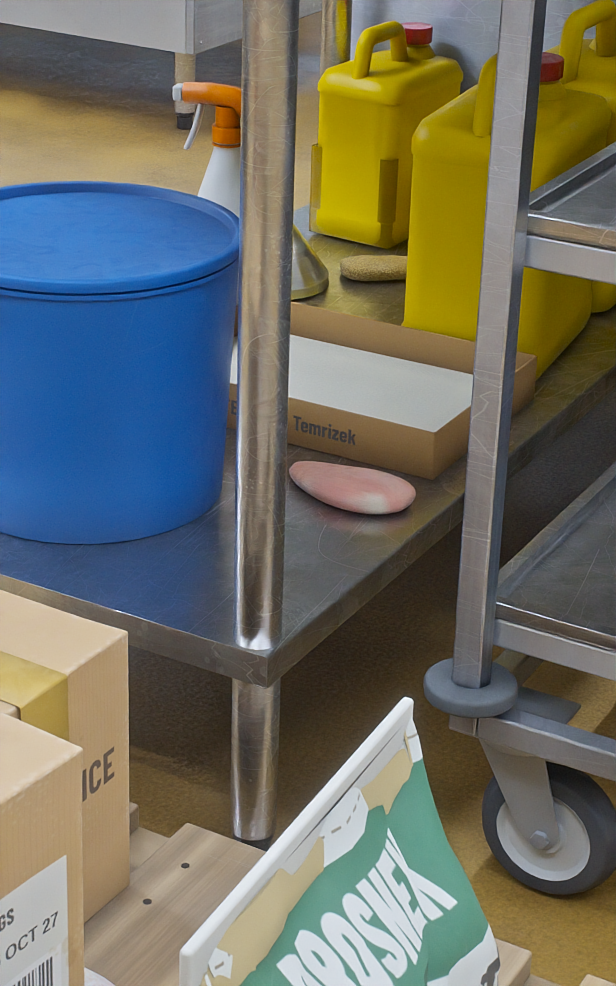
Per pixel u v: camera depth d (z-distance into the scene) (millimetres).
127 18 3786
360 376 2082
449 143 2036
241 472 1530
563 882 1646
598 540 1697
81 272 1671
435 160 2049
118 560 1724
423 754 1859
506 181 1399
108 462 1714
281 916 849
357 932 881
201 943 793
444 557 2231
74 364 1665
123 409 1694
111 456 1711
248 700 1611
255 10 1375
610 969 1585
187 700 1935
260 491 1529
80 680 1302
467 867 1701
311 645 1646
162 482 1748
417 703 1942
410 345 2136
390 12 2620
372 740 930
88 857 1366
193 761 1837
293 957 852
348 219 2535
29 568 1706
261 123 1406
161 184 3531
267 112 1402
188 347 1703
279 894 849
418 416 1988
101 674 1323
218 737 1876
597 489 1763
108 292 1633
